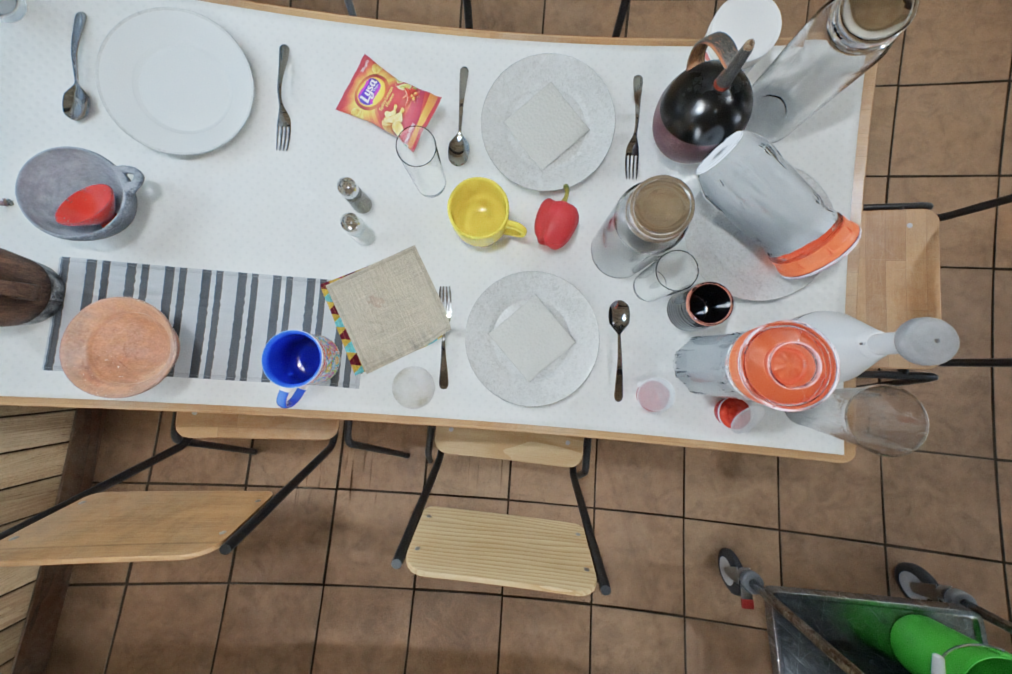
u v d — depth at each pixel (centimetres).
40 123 80.7
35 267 74.8
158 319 71.0
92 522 76.2
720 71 67.8
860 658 123.4
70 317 78.3
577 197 79.5
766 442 76.2
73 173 77.0
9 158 80.3
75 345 70.6
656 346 77.5
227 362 77.6
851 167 79.5
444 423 76.7
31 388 77.6
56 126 80.7
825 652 102.1
